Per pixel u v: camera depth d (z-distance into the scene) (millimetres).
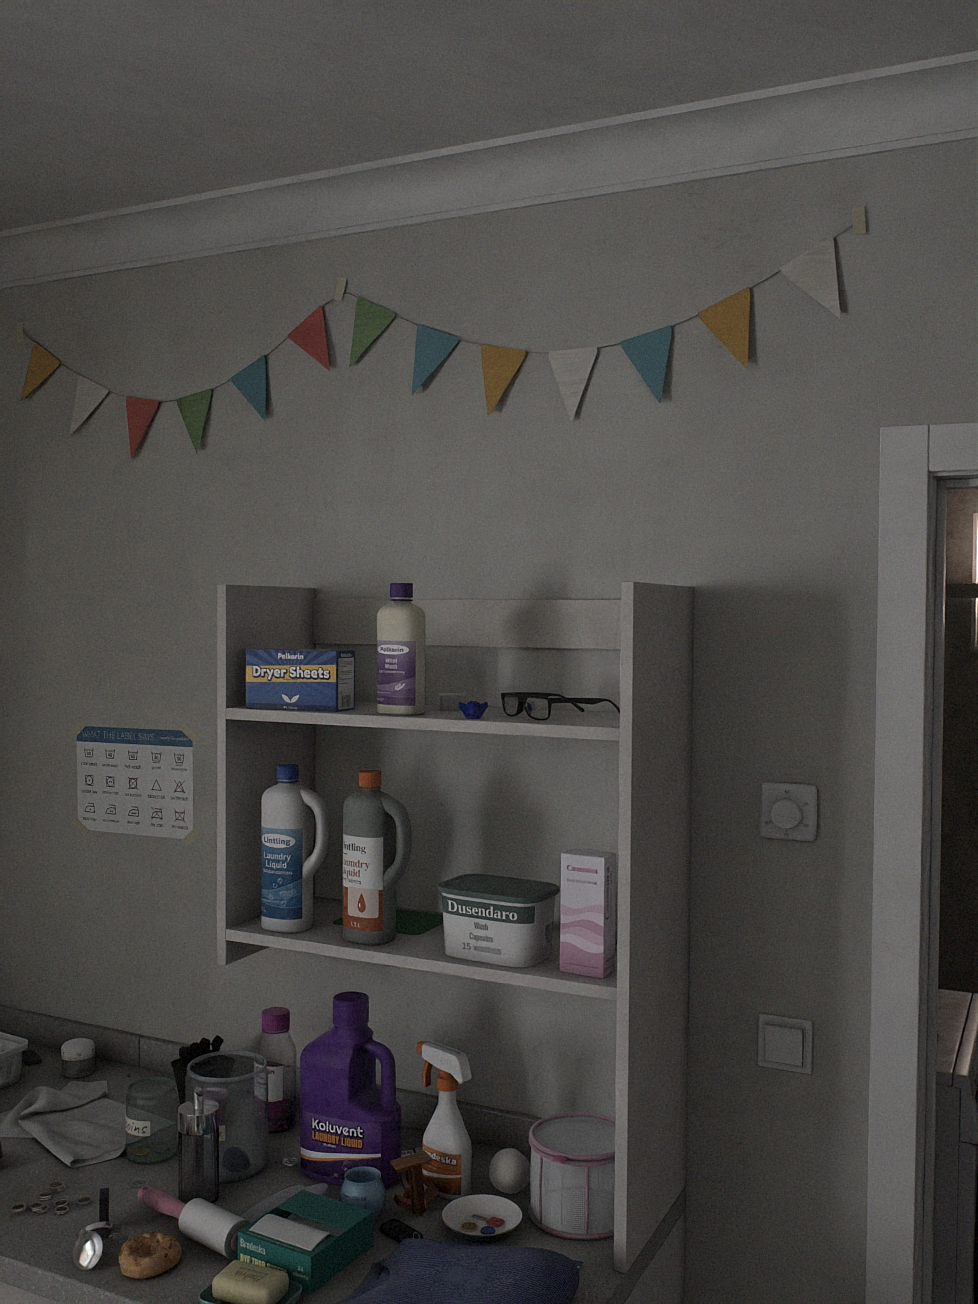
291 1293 1587
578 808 1981
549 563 1995
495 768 2046
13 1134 2069
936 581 1774
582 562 1969
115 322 2396
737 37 1583
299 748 2157
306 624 2170
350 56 1646
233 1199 1849
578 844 1982
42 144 1963
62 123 1878
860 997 1788
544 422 1993
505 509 2028
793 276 1803
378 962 1847
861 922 1785
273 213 2191
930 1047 1790
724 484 1863
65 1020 2475
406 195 2074
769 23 1544
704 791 1887
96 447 2424
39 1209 1797
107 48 1626
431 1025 2111
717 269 1861
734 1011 1872
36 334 2491
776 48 1612
